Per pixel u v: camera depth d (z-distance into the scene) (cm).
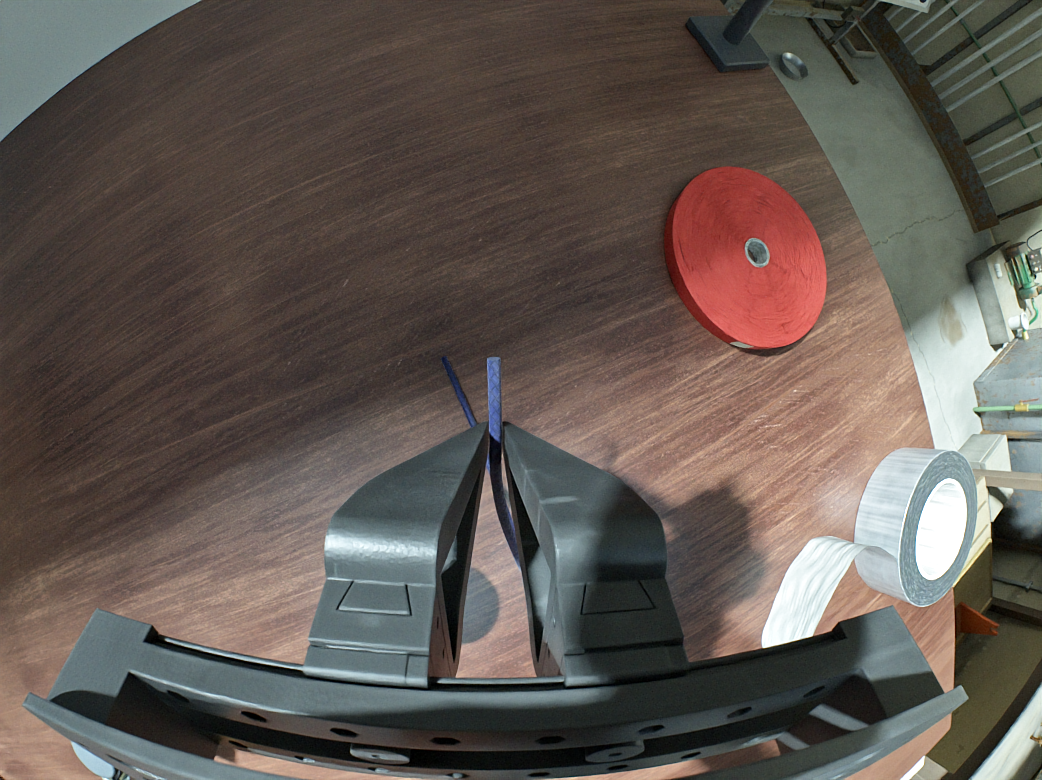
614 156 28.0
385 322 25.7
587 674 5.6
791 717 6.5
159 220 24.2
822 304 27.6
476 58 27.4
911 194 133.2
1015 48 79.5
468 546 10.9
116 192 23.8
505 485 25.9
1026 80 86.0
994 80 98.0
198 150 24.8
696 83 29.4
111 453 23.0
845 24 118.6
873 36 136.9
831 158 127.7
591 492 8.5
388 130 26.4
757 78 30.3
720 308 26.5
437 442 25.6
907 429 29.9
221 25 25.3
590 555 6.9
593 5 28.9
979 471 108.2
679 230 26.5
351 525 7.0
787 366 28.6
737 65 29.0
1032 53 75.6
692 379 27.6
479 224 26.7
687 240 26.6
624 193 27.9
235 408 24.3
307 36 26.1
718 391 27.8
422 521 7.2
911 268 129.7
